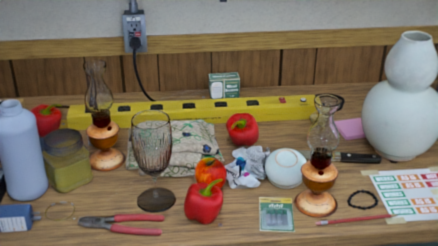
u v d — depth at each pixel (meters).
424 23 1.598
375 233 1.117
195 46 1.572
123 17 1.468
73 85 1.607
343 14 1.565
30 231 1.126
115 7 1.503
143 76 1.611
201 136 1.354
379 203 1.194
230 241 1.098
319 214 1.159
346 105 1.558
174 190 1.237
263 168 1.265
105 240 1.102
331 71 1.651
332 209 1.170
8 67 1.563
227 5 1.525
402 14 1.579
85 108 1.476
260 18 1.551
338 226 1.133
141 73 1.605
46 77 1.588
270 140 1.407
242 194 1.223
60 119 1.425
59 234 1.118
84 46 1.546
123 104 1.487
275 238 1.105
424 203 1.192
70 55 1.556
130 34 1.490
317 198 1.171
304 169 1.145
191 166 1.281
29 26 1.510
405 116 1.224
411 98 1.234
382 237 1.123
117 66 1.588
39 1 1.478
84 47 1.548
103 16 1.513
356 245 1.129
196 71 1.616
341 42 1.602
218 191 1.138
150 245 1.090
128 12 1.491
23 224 1.115
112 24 1.526
